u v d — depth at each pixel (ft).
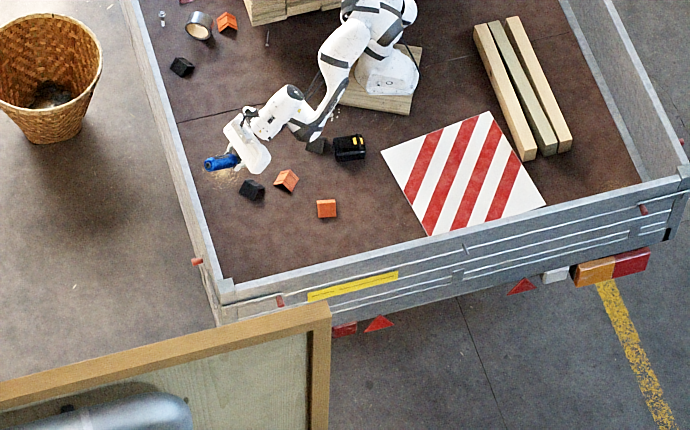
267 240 19.590
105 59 23.530
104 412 13.615
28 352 21.211
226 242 19.562
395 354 21.335
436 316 21.625
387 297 19.185
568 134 20.172
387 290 19.077
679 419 20.985
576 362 21.346
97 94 23.228
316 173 20.074
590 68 20.952
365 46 18.593
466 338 21.477
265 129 18.680
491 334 21.515
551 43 21.142
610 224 19.358
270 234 19.632
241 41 21.029
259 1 20.510
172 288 21.728
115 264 21.884
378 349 21.364
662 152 19.593
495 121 20.509
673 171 19.405
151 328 21.428
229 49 20.962
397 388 21.096
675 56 23.821
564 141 20.136
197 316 21.533
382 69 20.392
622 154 20.327
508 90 20.475
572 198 19.992
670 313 21.738
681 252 22.203
